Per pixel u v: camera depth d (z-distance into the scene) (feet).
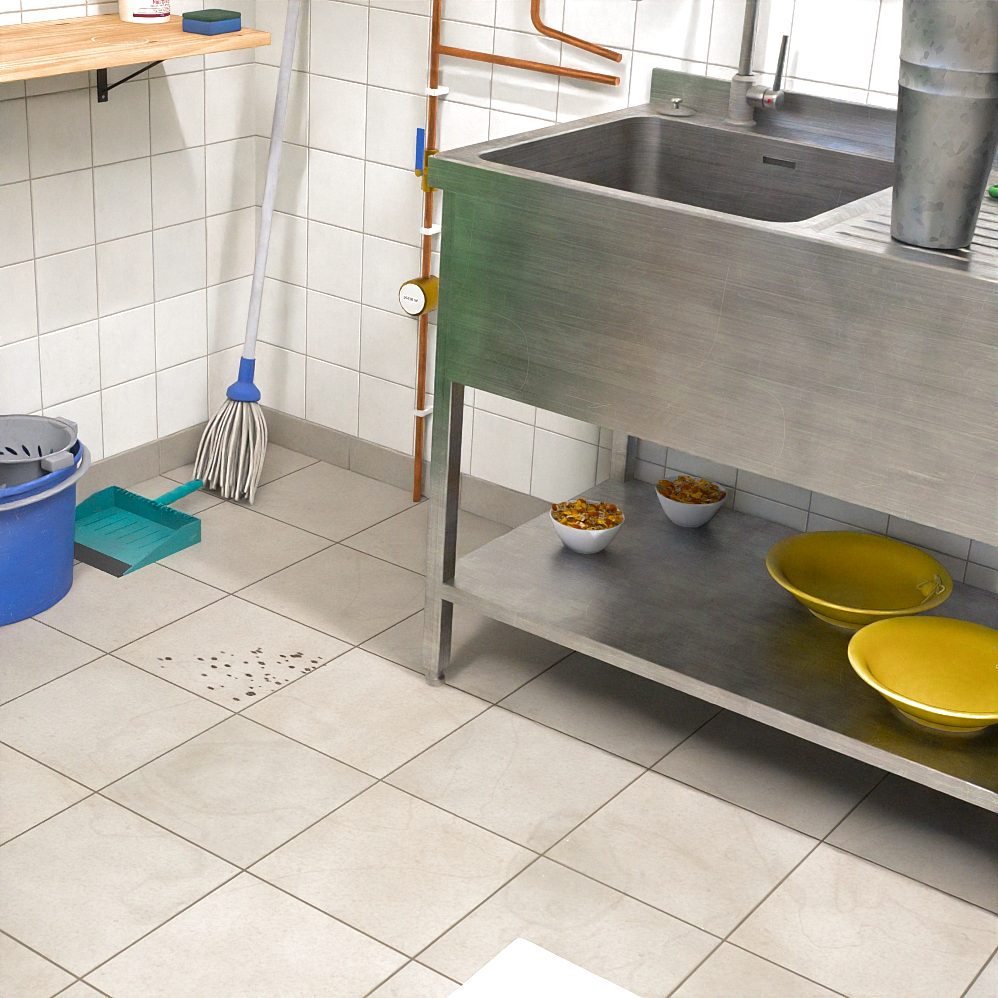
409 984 7.260
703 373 7.845
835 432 7.540
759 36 9.459
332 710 9.253
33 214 10.460
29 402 10.852
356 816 8.362
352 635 10.034
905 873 8.194
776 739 9.245
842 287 7.314
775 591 9.400
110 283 11.134
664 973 7.422
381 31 10.957
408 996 7.191
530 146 8.833
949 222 7.294
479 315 8.501
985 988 7.454
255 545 11.060
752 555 9.807
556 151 9.041
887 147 9.162
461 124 10.809
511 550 9.682
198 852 8.022
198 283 11.801
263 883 7.836
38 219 10.501
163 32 9.989
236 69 11.527
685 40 9.729
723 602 9.242
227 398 11.665
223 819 8.275
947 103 7.060
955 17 6.900
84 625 9.957
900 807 8.711
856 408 7.445
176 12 10.949
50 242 10.629
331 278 11.836
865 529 9.993
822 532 9.580
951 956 7.641
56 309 10.820
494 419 11.365
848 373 7.418
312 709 9.251
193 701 9.255
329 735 9.022
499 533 11.443
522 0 10.277
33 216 10.465
